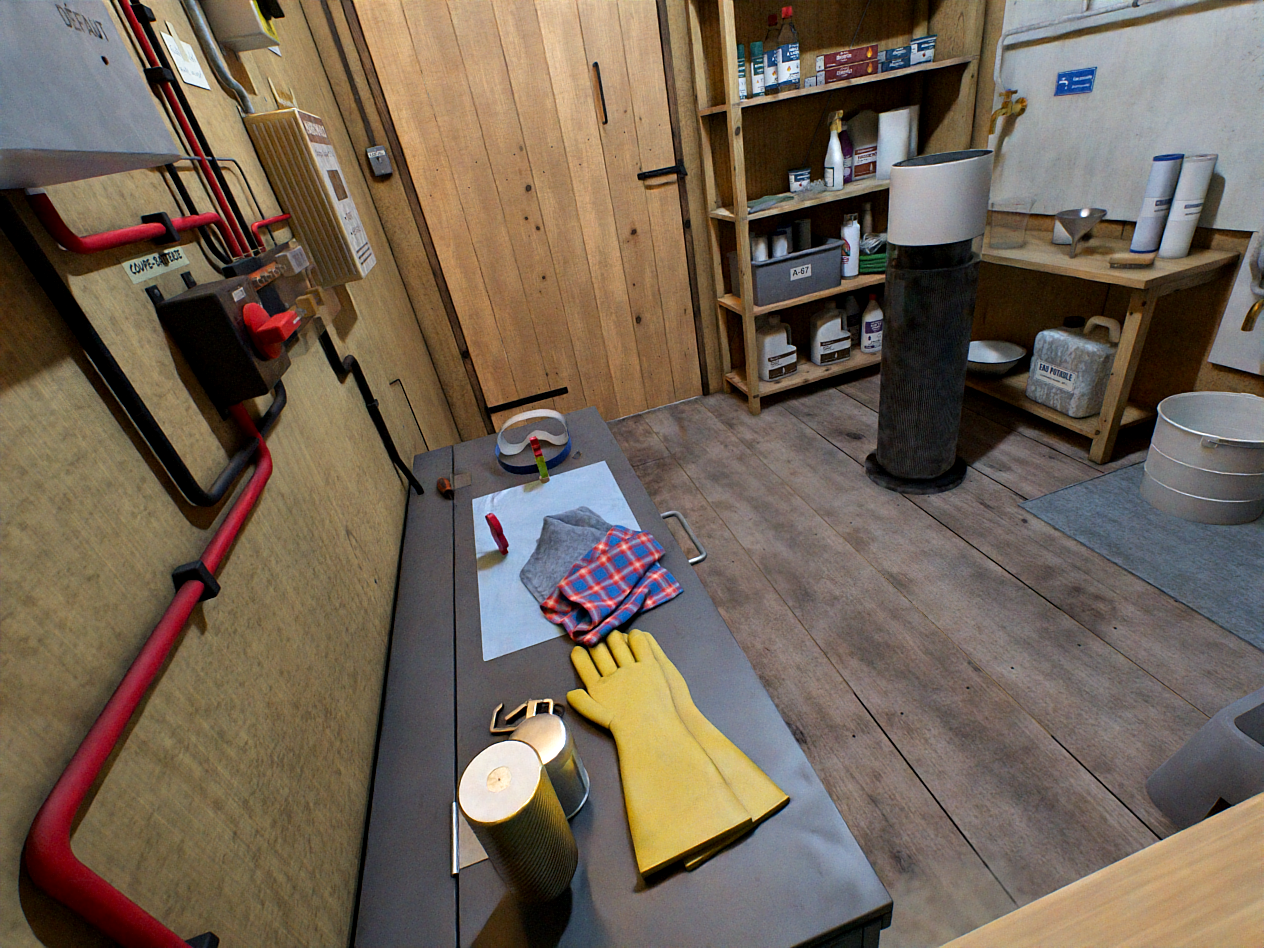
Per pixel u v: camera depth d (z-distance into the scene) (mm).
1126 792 1025
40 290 375
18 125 263
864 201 2550
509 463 1244
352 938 546
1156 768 1049
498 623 823
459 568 952
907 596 1495
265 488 597
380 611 828
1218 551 1443
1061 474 1809
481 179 2101
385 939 507
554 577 866
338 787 564
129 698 331
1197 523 1534
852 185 2284
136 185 525
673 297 2503
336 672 633
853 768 1143
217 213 679
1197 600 1333
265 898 416
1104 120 1743
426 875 547
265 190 873
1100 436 1778
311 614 615
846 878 486
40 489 331
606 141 2157
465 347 2356
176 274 548
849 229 2318
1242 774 867
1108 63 1690
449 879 540
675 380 2688
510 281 2288
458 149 2039
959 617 1410
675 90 2149
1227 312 1587
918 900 942
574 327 2443
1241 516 1490
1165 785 980
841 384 2625
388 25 1837
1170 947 191
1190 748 941
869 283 2368
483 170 2090
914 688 1268
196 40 775
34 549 316
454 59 1921
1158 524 1555
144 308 481
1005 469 1880
